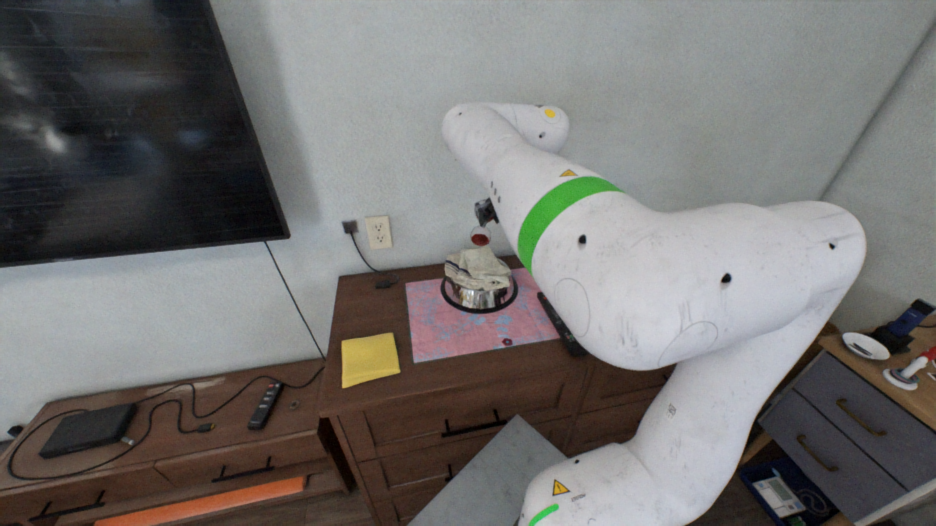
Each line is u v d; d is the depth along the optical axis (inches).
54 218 29.09
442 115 35.36
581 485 19.02
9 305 36.78
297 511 51.75
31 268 35.13
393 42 30.89
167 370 46.31
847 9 38.31
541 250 12.28
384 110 33.90
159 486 40.57
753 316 10.05
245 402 44.68
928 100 43.01
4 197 27.46
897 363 38.05
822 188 53.93
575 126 39.18
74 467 38.12
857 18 39.16
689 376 16.64
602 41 34.65
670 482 18.88
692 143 43.92
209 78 25.99
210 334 44.51
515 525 24.95
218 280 40.42
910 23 40.97
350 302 39.49
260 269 40.79
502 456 29.80
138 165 28.22
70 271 36.14
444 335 35.49
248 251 39.18
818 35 39.31
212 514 48.74
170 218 31.12
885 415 36.56
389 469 38.21
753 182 50.03
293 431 41.64
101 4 22.57
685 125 42.21
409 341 34.84
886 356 37.85
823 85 43.25
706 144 44.47
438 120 35.55
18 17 22.10
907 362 38.17
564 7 32.23
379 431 33.53
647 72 37.45
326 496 53.39
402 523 46.79
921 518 48.28
